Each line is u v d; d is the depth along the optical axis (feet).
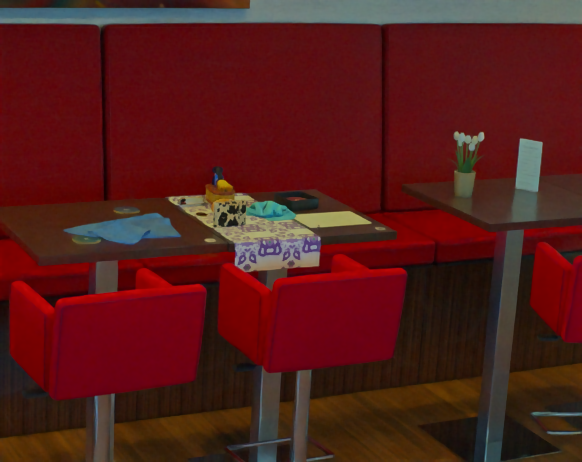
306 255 16.118
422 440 19.326
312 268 19.741
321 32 21.080
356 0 21.560
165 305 13.583
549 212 17.939
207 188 17.426
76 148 19.629
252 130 20.757
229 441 18.932
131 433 19.002
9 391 18.490
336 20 21.499
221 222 16.286
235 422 19.573
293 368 14.671
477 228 21.395
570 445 19.431
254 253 15.819
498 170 22.744
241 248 15.736
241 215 16.414
